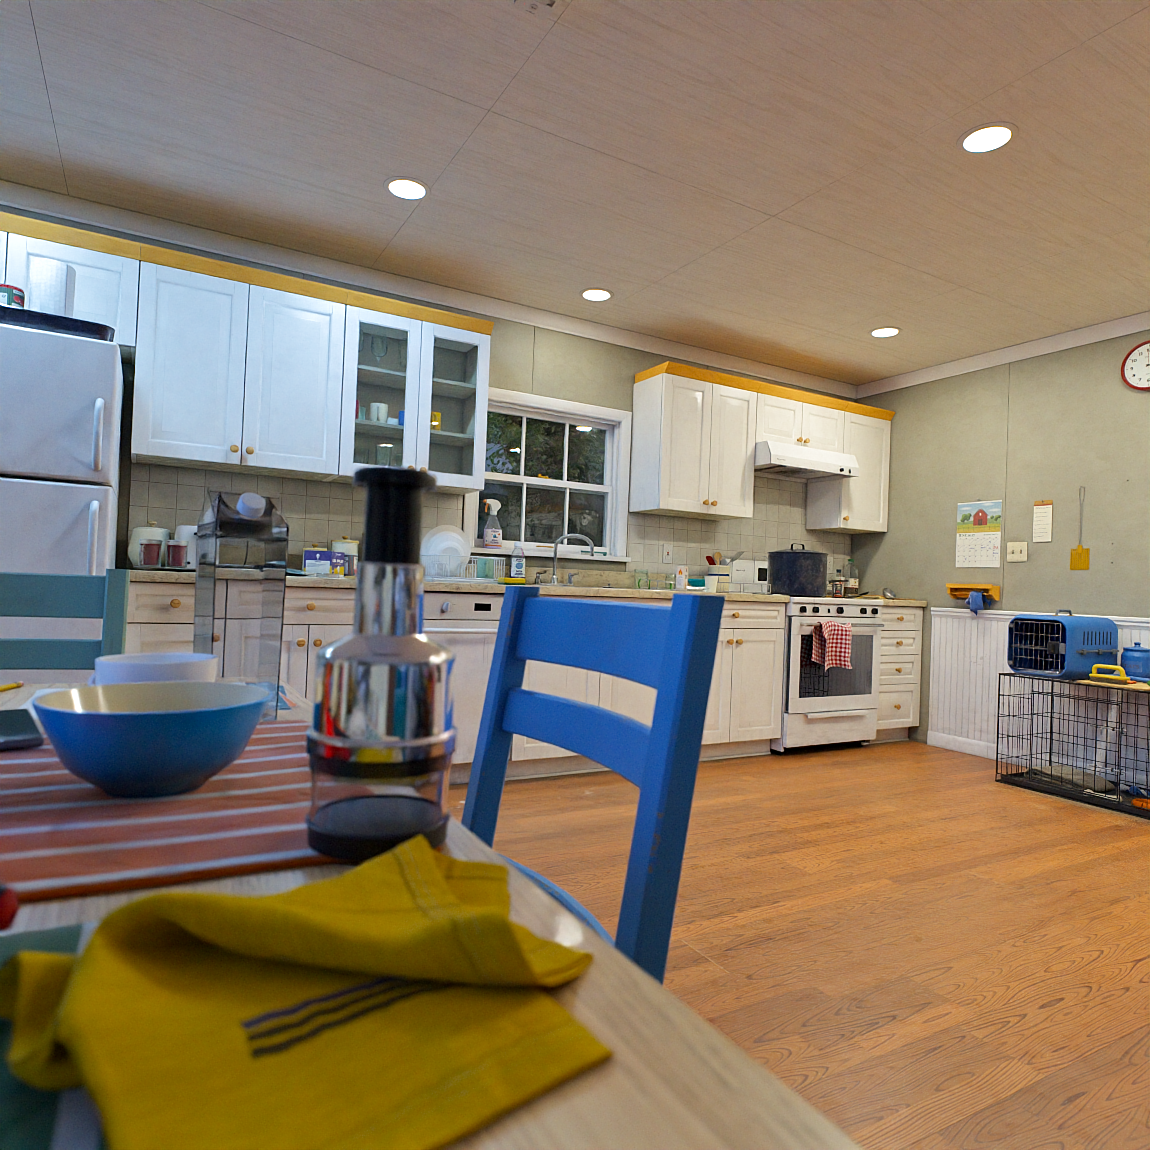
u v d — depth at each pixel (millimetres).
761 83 2233
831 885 2422
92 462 2489
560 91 2305
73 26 2111
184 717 506
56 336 2463
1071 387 4185
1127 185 2694
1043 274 3449
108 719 488
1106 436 4022
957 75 2165
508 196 2944
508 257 3496
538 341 4202
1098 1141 1311
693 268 3535
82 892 376
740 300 3900
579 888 2317
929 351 4583
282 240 3413
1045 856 2783
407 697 432
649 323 4292
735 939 2019
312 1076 235
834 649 4363
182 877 396
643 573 4536
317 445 3327
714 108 2357
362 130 2547
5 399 2398
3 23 2110
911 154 2559
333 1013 259
